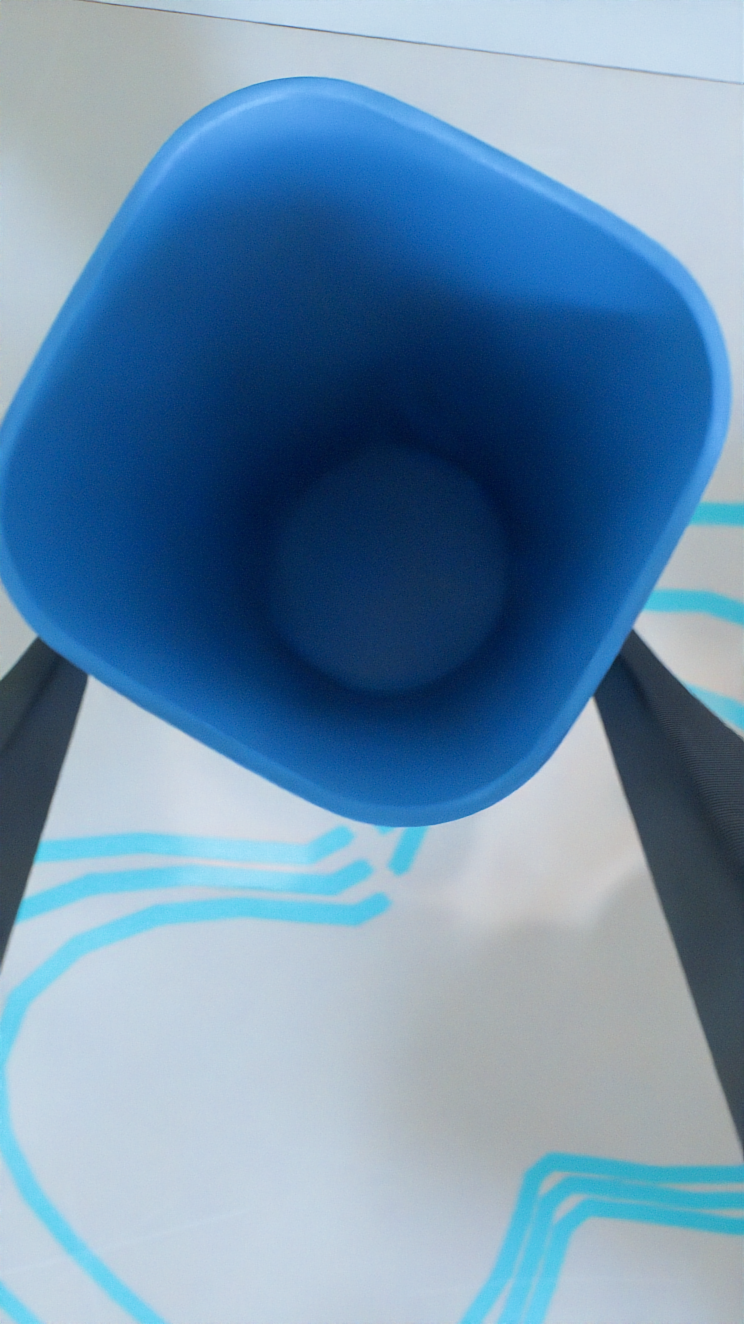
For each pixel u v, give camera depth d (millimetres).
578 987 357
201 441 151
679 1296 379
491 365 149
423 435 192
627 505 126
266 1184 367
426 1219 371
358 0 280
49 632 105
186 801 342
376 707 181
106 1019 355
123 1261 372
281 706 139
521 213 110
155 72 304
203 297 128
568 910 352
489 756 114
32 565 110
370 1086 362
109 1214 368
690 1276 378
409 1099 363
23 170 308
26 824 103
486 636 199
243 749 104
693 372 107
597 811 346
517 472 177
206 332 134
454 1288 376
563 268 115
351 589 201
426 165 111
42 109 305
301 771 105
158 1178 366
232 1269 373
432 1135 366
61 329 106
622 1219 373
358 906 350
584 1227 373
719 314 319
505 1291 377
